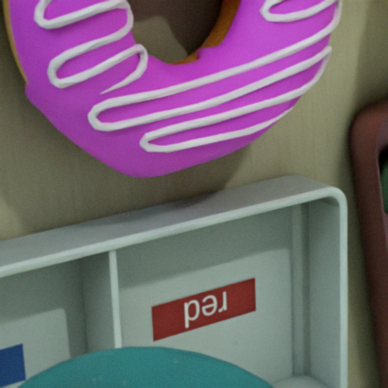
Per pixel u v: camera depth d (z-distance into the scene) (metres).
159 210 0.345
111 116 0.303
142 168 0.316
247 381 0.092
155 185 0.353
